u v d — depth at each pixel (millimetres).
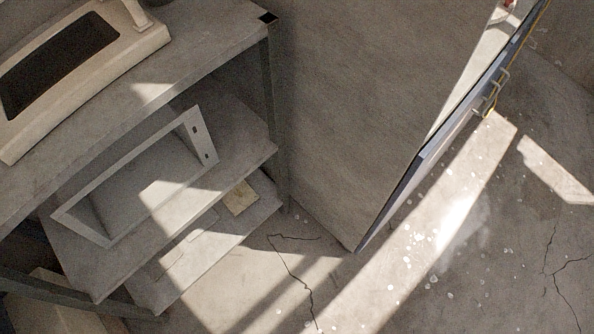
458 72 397
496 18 667
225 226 1194
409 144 576
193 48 517
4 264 884
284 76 756
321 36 562
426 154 579
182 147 866
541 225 1337
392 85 512
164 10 577
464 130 1604
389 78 507
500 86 829
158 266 1102
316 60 622
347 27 500
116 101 463
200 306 1193
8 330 482
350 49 530
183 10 574
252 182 1283
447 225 1352
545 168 1492
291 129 923
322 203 1128
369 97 577
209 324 1160
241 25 544
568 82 1830
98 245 748
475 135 1590
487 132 1601
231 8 572
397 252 1301
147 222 783
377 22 447
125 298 1194
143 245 753
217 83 1008
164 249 1134
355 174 810
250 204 1225
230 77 1010
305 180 1106
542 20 1785
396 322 1161
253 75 877
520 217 1361
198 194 822
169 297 1060
